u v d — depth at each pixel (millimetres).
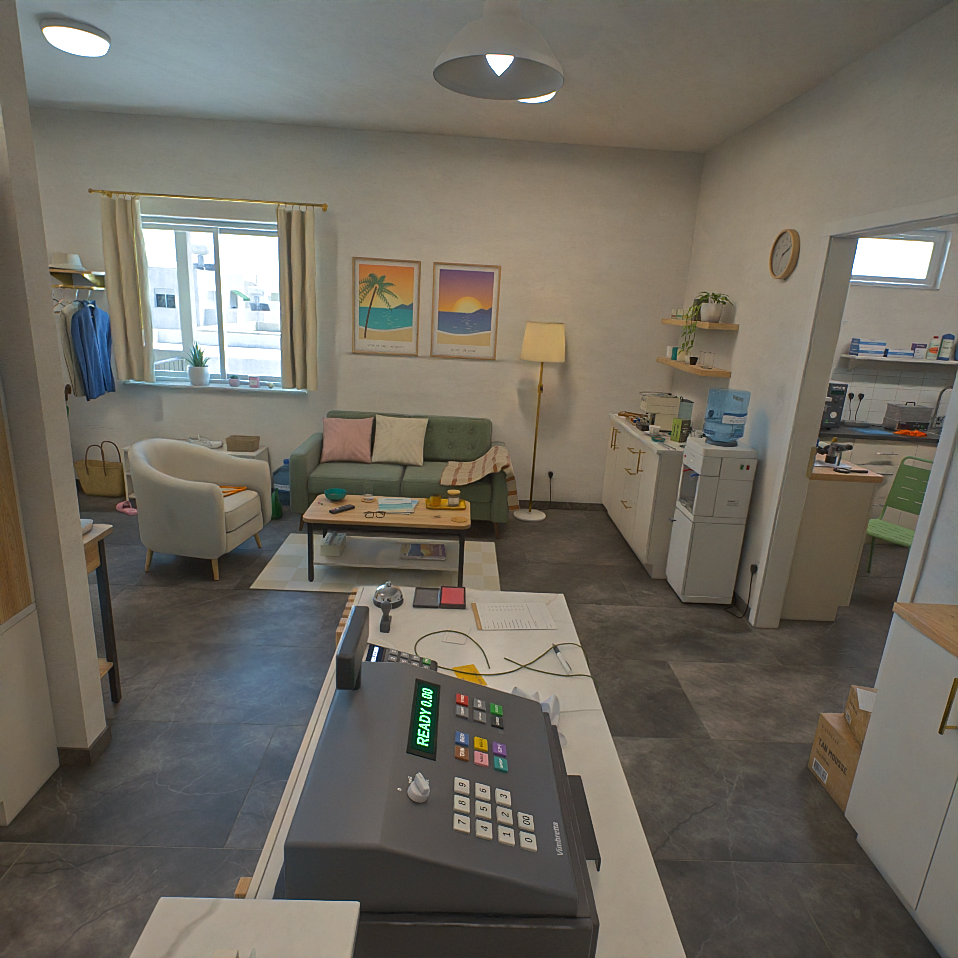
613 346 5133
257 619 3380
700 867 2023
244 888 883
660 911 883
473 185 4776
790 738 2672
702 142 4466
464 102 3879
